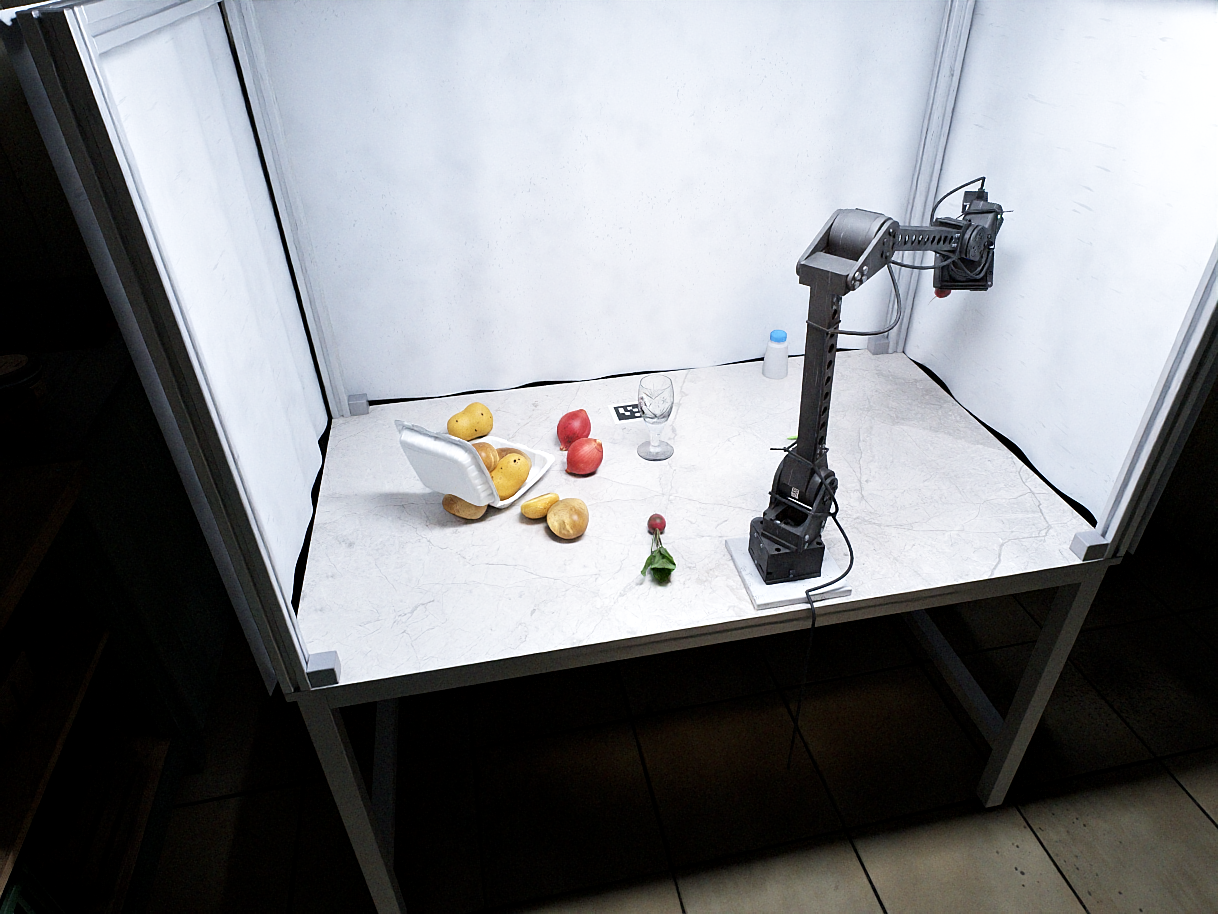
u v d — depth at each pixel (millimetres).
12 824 1282
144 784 1734
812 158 1722
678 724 2021
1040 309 1518
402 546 1425
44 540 1304
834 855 1735
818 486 1239
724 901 1660
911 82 1668
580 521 1399
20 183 2077
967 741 1962
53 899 1382
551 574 1357
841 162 1746
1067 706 2040
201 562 2078
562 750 1966
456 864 1737
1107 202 1323
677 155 1660
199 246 1098
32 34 673
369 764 1945
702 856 1740
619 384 1892
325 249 1640
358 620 1278
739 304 1885
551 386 1891
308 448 1572
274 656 1116
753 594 1287
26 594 1617
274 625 1096
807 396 1169
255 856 1761
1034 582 1373
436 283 1717
